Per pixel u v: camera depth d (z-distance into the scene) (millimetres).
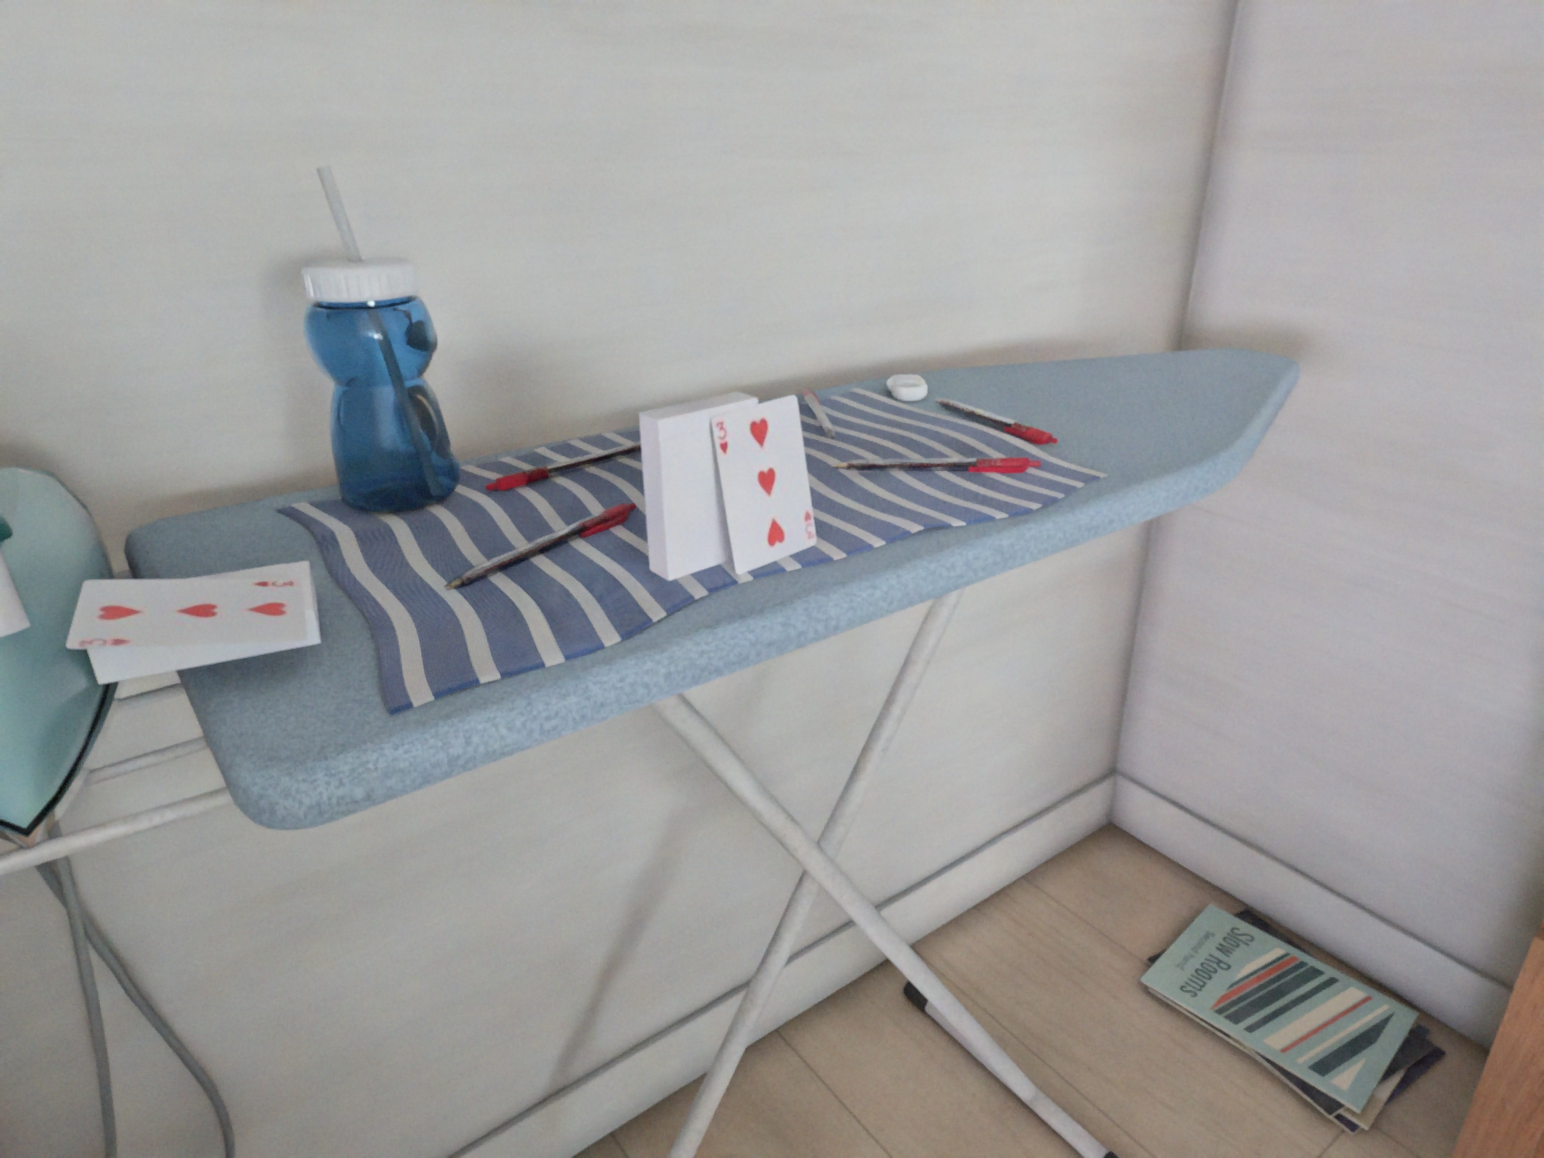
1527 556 1163
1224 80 1290
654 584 558
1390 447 1247
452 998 1034
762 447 568
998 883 1594
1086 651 1547
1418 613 1272
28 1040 800
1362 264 1220
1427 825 1332
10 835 390
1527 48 1051
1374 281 1214
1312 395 1305
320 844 891
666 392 949
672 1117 1251
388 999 988
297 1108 967
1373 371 1240
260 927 883
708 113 882
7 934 765
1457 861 1315
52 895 774
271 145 698
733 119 899
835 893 874
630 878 1128
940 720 1381
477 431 851
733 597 544
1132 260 1300
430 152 759
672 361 942
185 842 820
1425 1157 1206
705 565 575
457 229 789
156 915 826
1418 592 1265
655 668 490
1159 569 1554
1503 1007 1307
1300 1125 1241
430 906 981
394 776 424
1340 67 1187
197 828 822
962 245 1114
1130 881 1624
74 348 671
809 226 984
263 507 673
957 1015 1068
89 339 674
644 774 1090
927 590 593
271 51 682
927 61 1004
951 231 1098
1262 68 1254
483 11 750
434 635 505
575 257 853
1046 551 652
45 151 631
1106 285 1286
